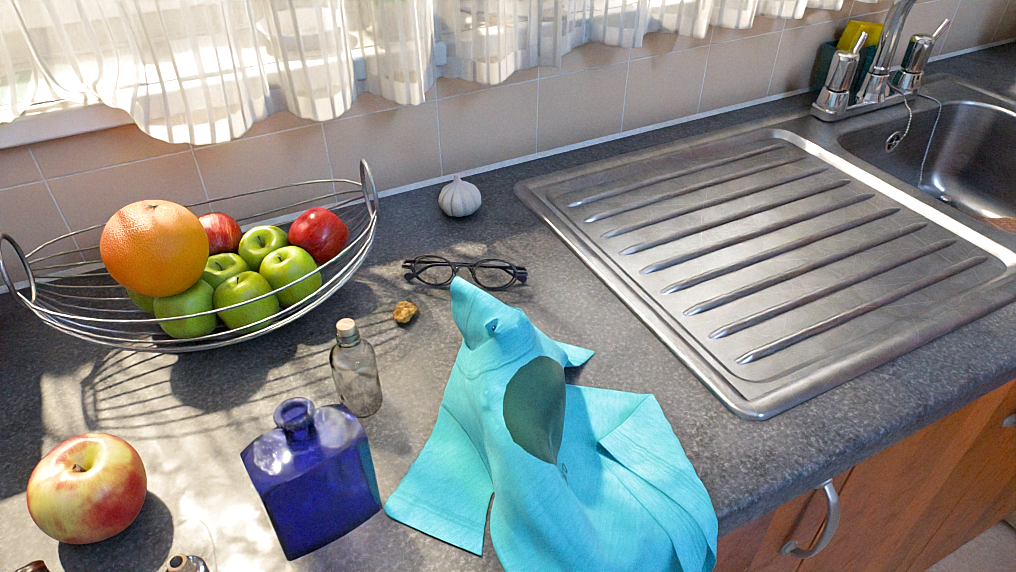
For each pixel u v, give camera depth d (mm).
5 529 520
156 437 591
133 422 604
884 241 830
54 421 605
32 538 514
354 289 753
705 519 521
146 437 591
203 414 612
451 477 555
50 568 495
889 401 619
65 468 486
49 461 486
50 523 472
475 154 943
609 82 978
